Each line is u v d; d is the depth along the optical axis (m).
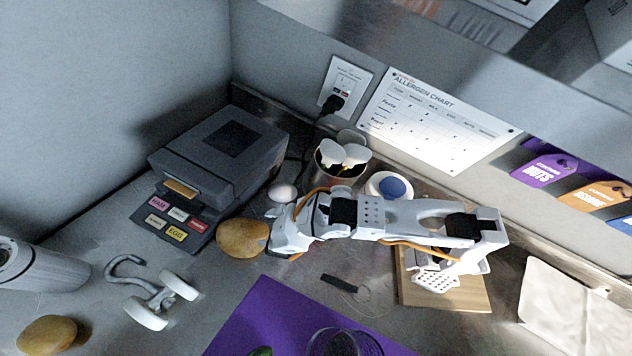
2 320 0.342
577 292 0.493
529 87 0.126
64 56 0.283
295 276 0.455
